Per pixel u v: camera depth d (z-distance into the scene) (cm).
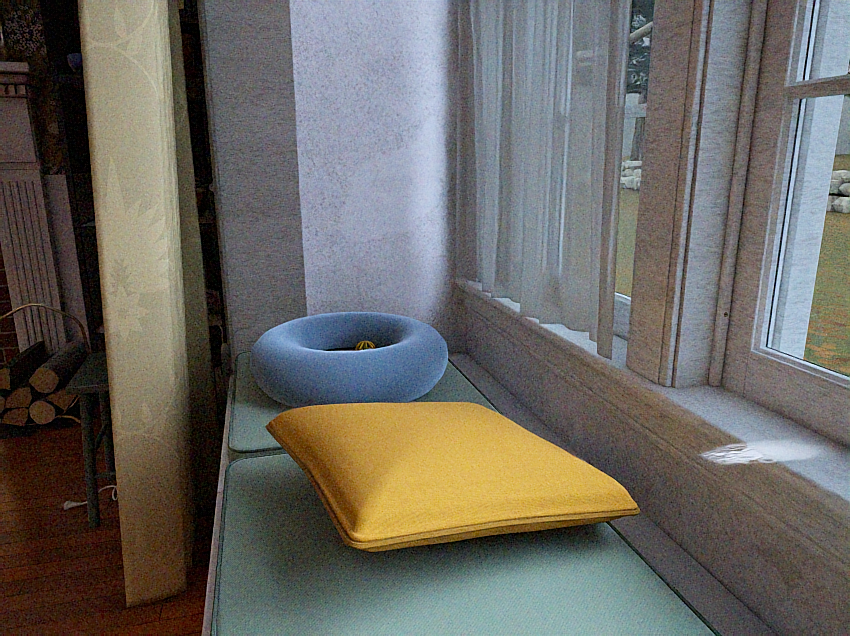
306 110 144.6
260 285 151.3
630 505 72.6
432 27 147.3
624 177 1677.1
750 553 72.1
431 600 64.1
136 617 134.0
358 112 147.7
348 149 149.1
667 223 80.2
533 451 73.9
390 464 65.7
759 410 76.1
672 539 86.3
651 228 83.6
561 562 70.3
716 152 76.5
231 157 142.6
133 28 111.7
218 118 139.9
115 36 110.8
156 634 129.2
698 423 74.5
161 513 132.9
